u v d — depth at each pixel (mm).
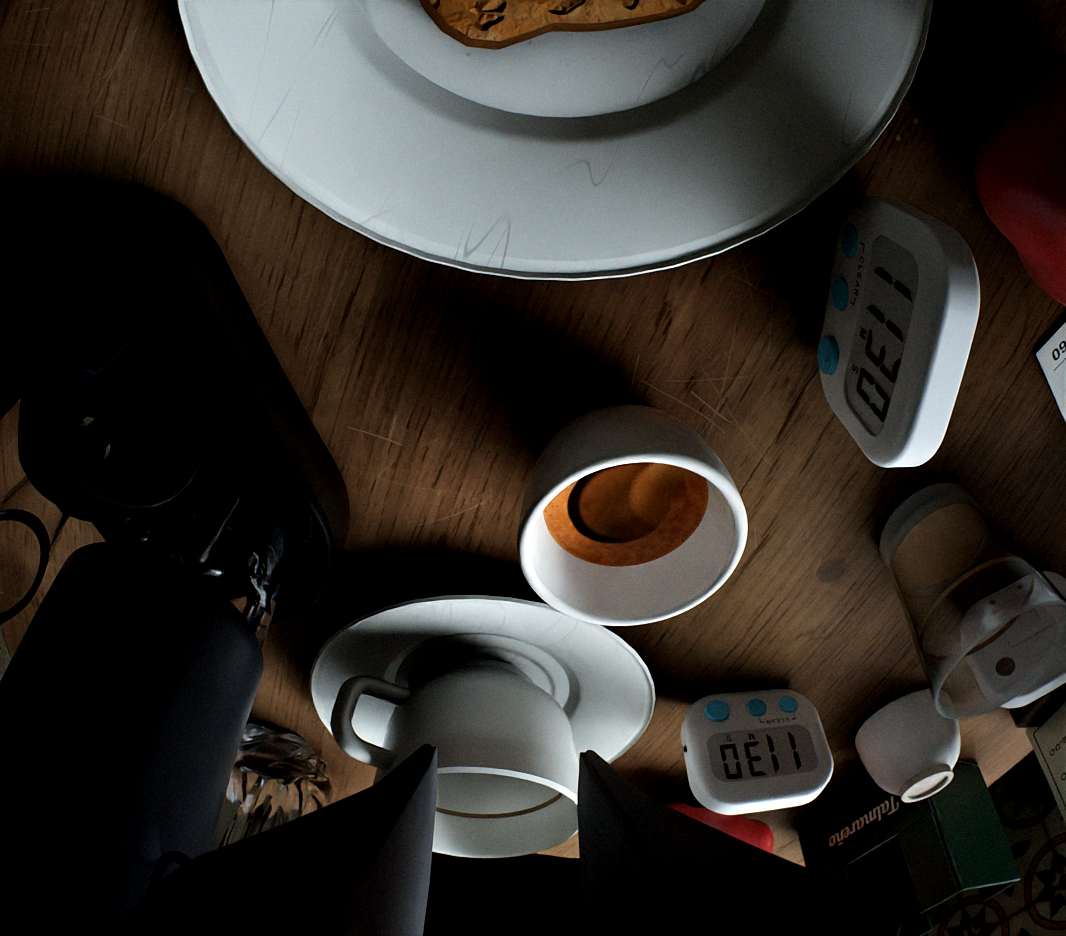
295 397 199
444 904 2371
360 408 206
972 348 196
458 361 198
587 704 280
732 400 208
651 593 199
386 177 152
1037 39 133
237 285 178
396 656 261
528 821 257
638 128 153
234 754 144
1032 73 140
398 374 200
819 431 215
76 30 129
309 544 205
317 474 201
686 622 264
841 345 177
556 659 267
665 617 193
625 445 163
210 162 160
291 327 190
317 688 260
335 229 174
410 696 244
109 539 204
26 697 104
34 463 129
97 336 148
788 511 233
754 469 223
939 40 139
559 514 196
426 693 239
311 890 57
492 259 161
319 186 148
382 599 253
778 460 221
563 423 211
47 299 153
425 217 156
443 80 148
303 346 194
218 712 137
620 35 142
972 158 159
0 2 116
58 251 146
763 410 210
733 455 219
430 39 142
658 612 194
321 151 146
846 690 301
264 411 181
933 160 161
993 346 196
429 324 191
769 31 138
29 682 107
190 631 139
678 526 200
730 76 145
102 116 147
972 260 125
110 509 145
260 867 60
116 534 203
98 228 144
